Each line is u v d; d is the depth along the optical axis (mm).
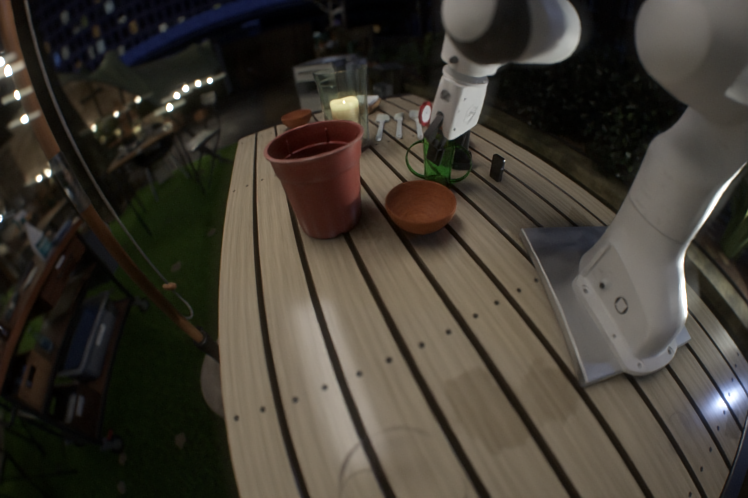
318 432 243
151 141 1495
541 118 969
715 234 535
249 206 543
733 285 366
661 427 183
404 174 579
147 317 1219
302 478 219
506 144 691
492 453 216
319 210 393
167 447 736
